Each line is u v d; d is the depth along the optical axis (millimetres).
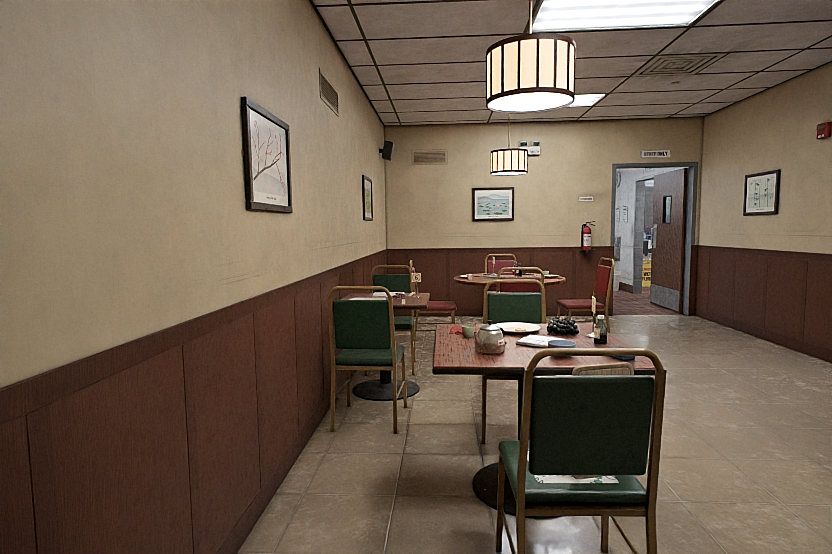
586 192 7060
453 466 2727
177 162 1607
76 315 1164
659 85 5299
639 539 2080
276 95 2564
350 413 3529
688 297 7121
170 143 1568
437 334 2611
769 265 5508
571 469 1525
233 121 2037
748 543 2050
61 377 1108
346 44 3983
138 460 1384
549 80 2132
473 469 2690
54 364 1099
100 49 1256
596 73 4843
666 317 7021
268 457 2389
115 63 1312
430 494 2445
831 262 4638
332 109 3816
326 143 3645
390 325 3119
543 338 2441
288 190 2691
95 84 1236
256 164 2248
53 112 1103
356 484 2550
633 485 1616
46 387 1067
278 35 2606
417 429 3233
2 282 973
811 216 4890
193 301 1700
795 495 2407
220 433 1883
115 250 1303
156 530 1469
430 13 3431
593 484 1625
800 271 5036
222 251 1924
